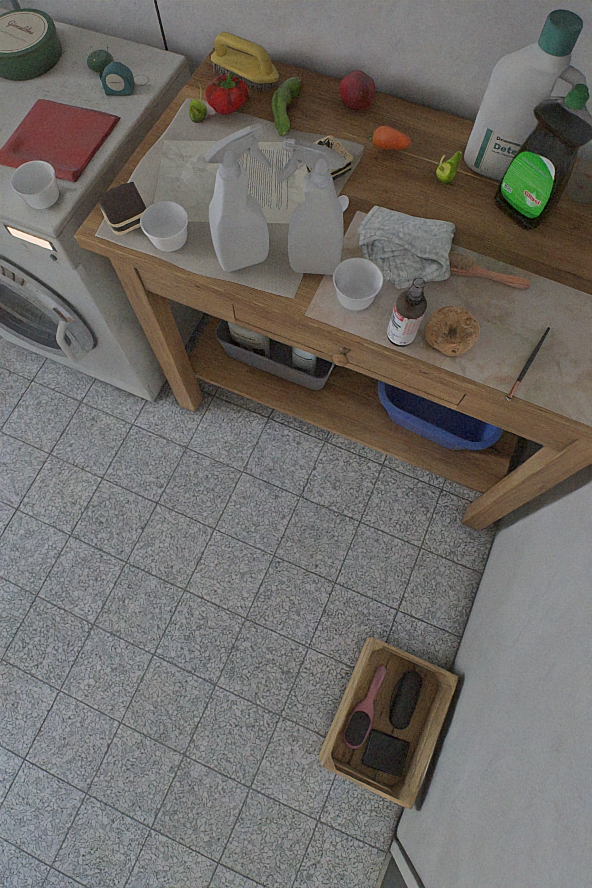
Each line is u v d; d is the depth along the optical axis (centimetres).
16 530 171.0
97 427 182.7
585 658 88.9
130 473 177.4
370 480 176.9
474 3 95.4
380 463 178.8
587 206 107.0
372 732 149.5
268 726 152.6
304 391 168.7
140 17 125.5
